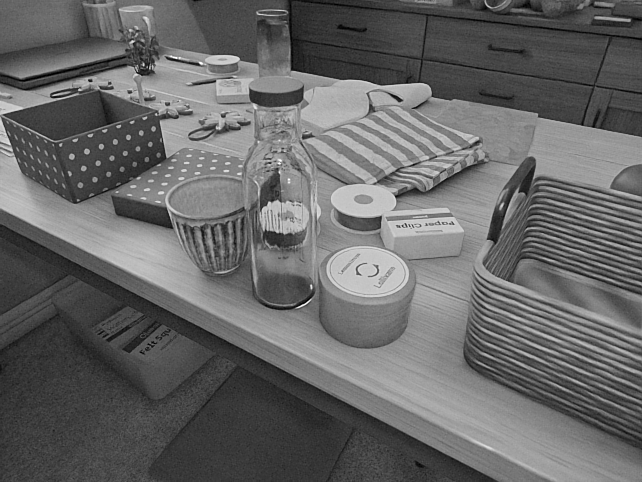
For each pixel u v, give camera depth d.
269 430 1.159
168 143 0.739
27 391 1.252
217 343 0.551
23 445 1.126
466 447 0.335
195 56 1.183
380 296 0.372
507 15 1.579
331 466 1.081
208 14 1.663
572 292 0.450
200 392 1.258
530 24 1.556
